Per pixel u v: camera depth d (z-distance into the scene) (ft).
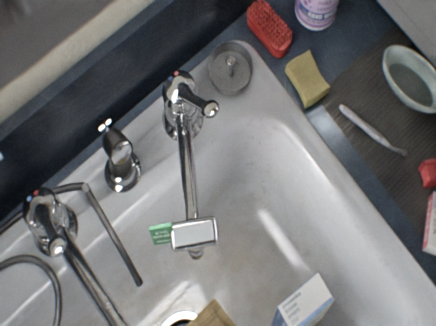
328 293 2.934
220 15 3.116
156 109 3.032
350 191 2.870
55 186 2.949
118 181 2.849
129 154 2.594
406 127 3.043
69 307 2.933
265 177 3.398
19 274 2.745
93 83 2.689
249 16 3.197
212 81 3.093
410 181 2.940
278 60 3.191
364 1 3.320
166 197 2.955
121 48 2.667
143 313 3.319
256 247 3.451
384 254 2.766
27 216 2.533
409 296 2.703
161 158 2.943
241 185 3.473
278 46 3.104
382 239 2.788
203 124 3.006
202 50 3.217
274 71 3.168
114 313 2.258
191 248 2.225
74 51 2.547
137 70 2.885
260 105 3.041
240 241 3.464
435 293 2.689
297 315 2.898
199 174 3.059
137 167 2.908
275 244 3.452
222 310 3.297
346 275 3.138
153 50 2.870
